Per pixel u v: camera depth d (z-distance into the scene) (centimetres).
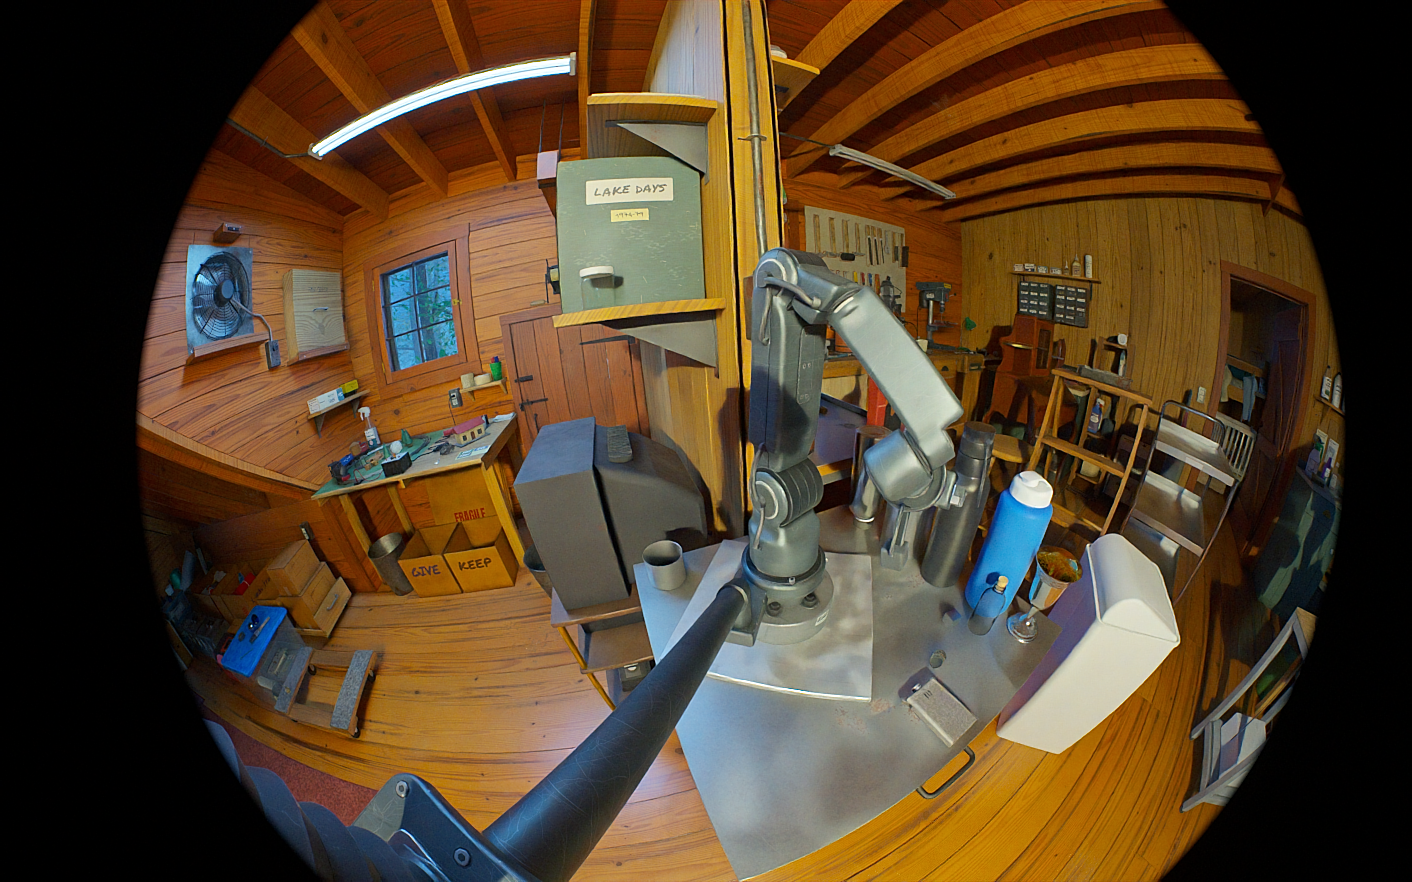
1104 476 164.3
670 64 58.9
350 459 109.7
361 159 54.4
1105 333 162.8
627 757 7.8
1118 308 144.7
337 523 94.8
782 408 32.0
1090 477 179.9
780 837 17.3
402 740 48.9
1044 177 123.5
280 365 54.8
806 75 46.5
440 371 151.7
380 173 74.0
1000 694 27.0
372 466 110.5
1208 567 61.4
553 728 78.6
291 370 63.6
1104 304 156.4
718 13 29.3
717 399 68.2
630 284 55.1
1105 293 152.4
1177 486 79.3
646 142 50.4
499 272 151.2
